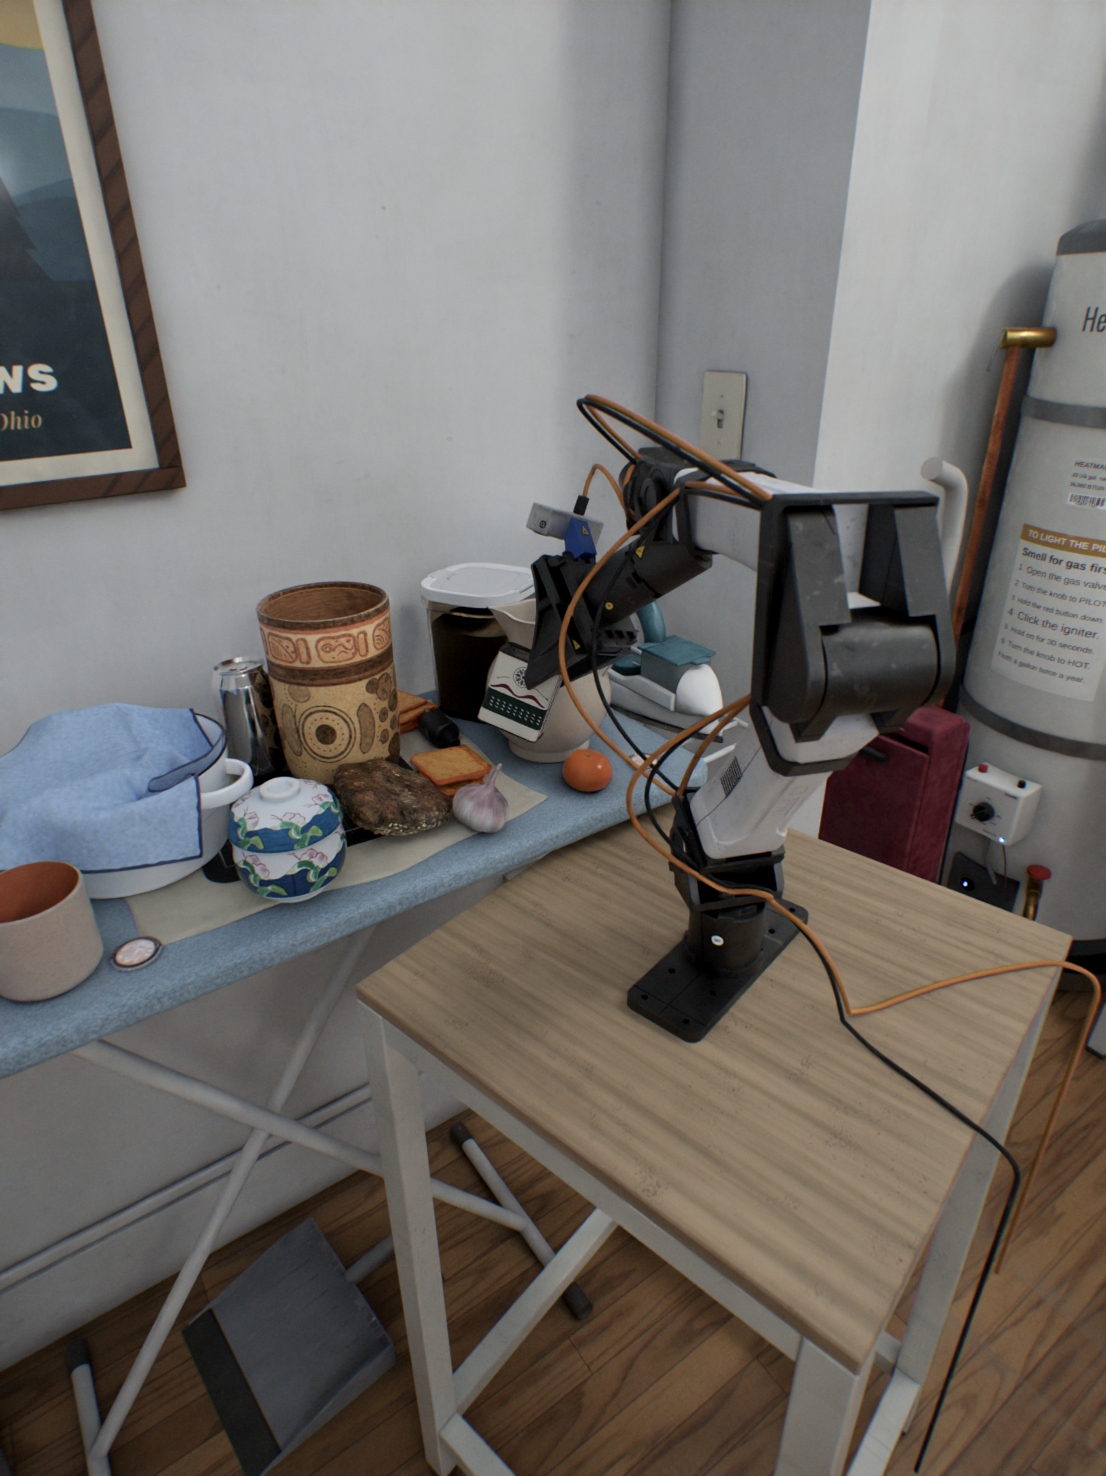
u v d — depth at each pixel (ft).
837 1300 1.647
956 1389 3.856
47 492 2.829
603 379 3.962
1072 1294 4.207
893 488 5.487
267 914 2.450
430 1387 3.234
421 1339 3.108
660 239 3.864
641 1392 3.872
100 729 2.716
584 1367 3.967
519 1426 3.765
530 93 3.307
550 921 2.658
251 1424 3.779
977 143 4.784
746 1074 2.125
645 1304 4.208
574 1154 1.959
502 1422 3.780
